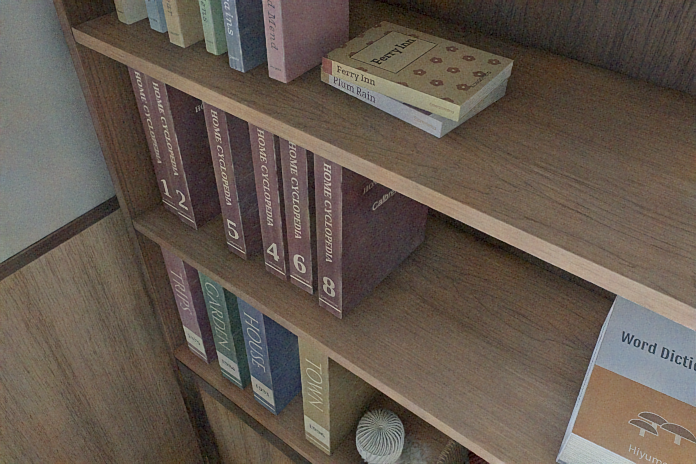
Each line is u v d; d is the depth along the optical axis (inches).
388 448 35.44
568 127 21.11
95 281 37.40
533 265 32.50
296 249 29.30
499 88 22.19
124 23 27.48
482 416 25.72
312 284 30.31
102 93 29.96
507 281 31.61
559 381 27.04
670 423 22.93
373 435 35.56
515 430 25.24
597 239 16.79
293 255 29.78
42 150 30.81
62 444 41.33
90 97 29.60
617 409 23.37
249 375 41.37
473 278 31.76
